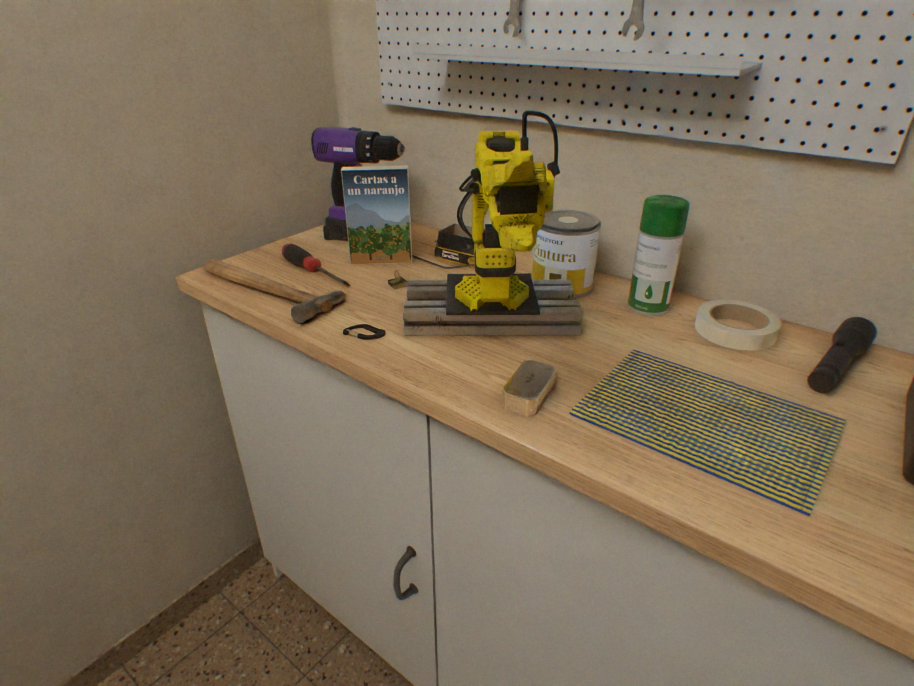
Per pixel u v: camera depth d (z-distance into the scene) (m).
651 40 0.852
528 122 1.054
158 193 1.078
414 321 0.877
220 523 1.448
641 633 0.701
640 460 0.638
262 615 1.444
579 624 0.771
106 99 0.964
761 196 0.861
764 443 0.654
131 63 0.976
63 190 0.957
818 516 0.566
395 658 1.211
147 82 1.004
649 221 0.862
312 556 1.279
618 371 0.784
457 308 0.856
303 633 1.401
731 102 0.819
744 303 0.901
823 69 0.739
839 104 0.743
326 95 1.296
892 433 0.669
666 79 0.860
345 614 1.292
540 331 0.873
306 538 1.259
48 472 1.081
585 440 0.668
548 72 0.971
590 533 0.688
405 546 0.990
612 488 0.606
